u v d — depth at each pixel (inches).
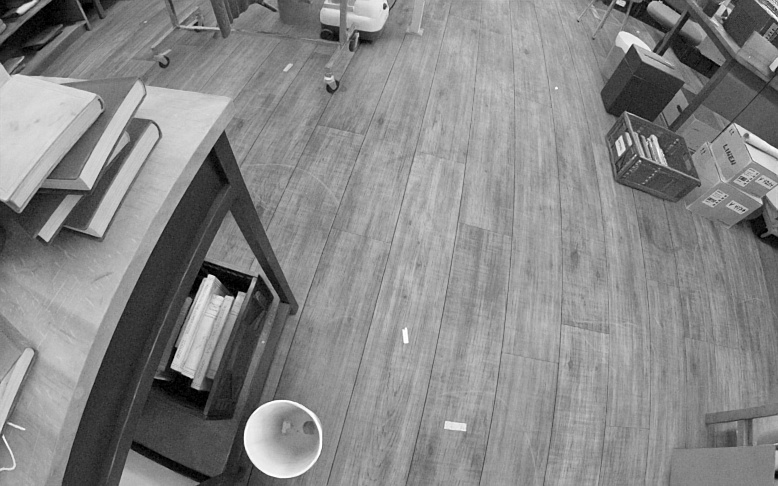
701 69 93.77
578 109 69.62
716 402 40.19
